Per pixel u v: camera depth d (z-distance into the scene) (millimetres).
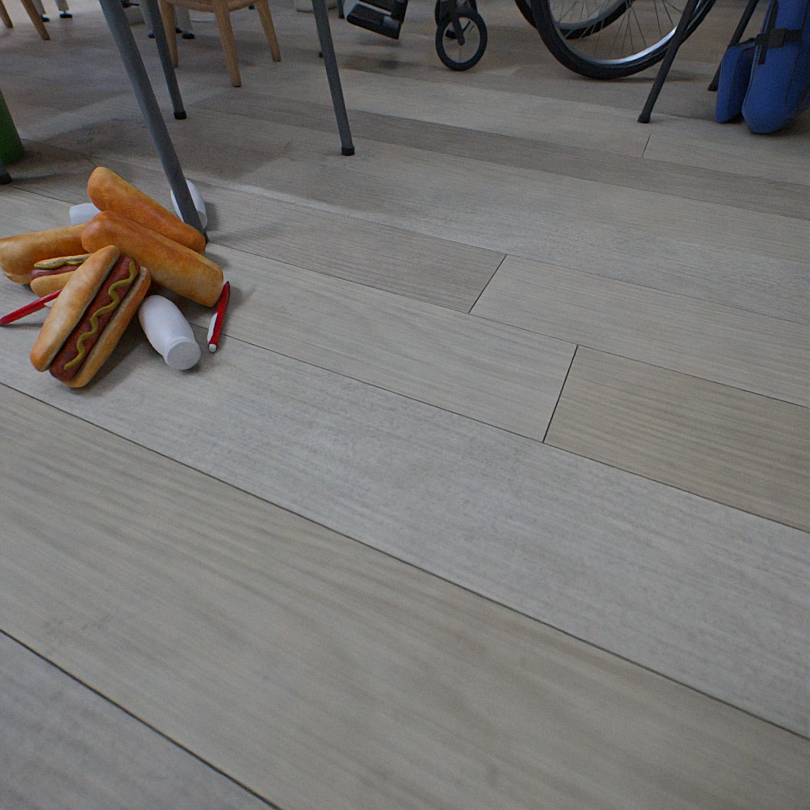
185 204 683
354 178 903
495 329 596
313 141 1033
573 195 872
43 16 1938
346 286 655
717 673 334
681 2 2579
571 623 356
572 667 335
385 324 599
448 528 407
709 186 911
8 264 595
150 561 382
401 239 748
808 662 341
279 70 1435
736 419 500
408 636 347
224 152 979
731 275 694
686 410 508
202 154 969
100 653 335
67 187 851
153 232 569
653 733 310
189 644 340
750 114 1086
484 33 1400
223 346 563
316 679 327
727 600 370
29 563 378
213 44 1655
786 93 1042
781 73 1023
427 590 370
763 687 329
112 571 375
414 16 2118
